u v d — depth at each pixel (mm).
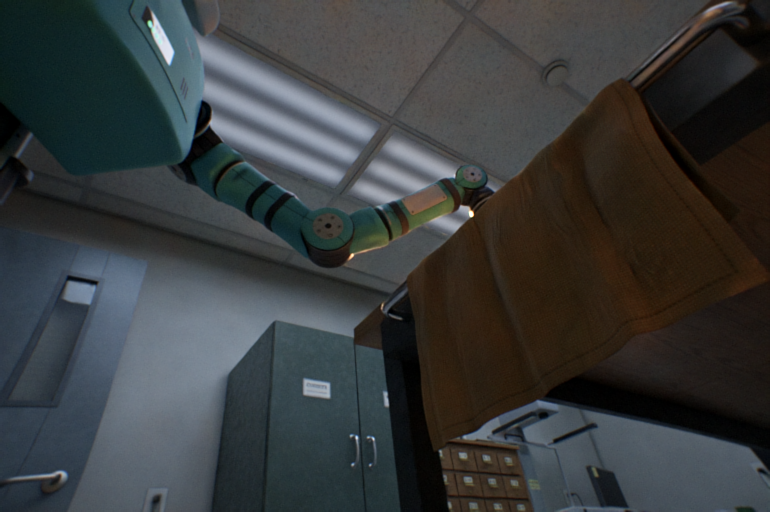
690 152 451
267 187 861
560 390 972
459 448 2631
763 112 425
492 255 480
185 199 2711
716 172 572
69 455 1848
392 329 720
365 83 2265
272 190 861
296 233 823
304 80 2208
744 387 1186
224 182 858
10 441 1796
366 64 2191
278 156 2533
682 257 330
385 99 2344
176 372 2422
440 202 887
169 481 2131
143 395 2272
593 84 2421
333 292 3387
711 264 315
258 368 2186
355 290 3533
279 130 2407
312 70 2185
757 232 678
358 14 2015
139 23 632
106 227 2674
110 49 585
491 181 2860
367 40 2105
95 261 2333
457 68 2260
